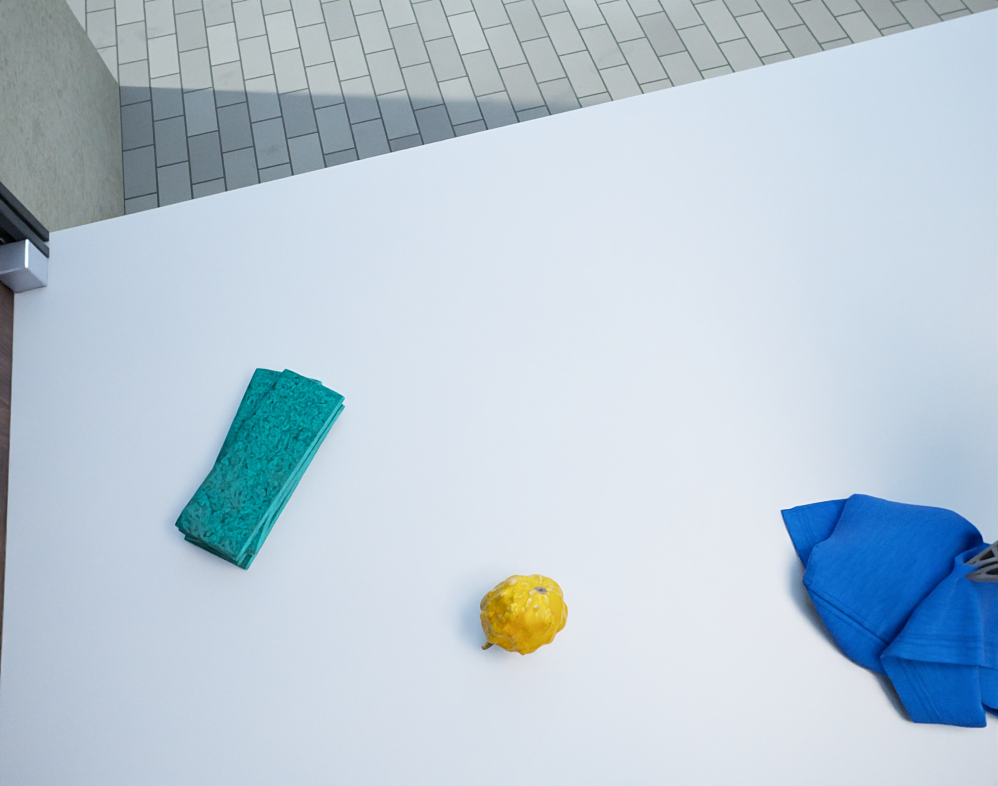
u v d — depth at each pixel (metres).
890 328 0.680
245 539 0.583
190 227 0.775
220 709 0.557
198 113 2.101
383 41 2.205
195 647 0.578
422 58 2.163
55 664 0.578
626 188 0.771
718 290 0.708
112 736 0.552
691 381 0.665
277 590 0.596
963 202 0.742
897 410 0.643
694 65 2.096
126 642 0.583
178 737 0.549
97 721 0.557
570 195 0.770
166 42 2.248
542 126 0.818
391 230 0.760
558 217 0.758
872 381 0.656
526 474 0.632
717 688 0.547
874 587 0.528
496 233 0.752
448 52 2.169
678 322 0.694
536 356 0.684
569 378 0.672
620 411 0.655
